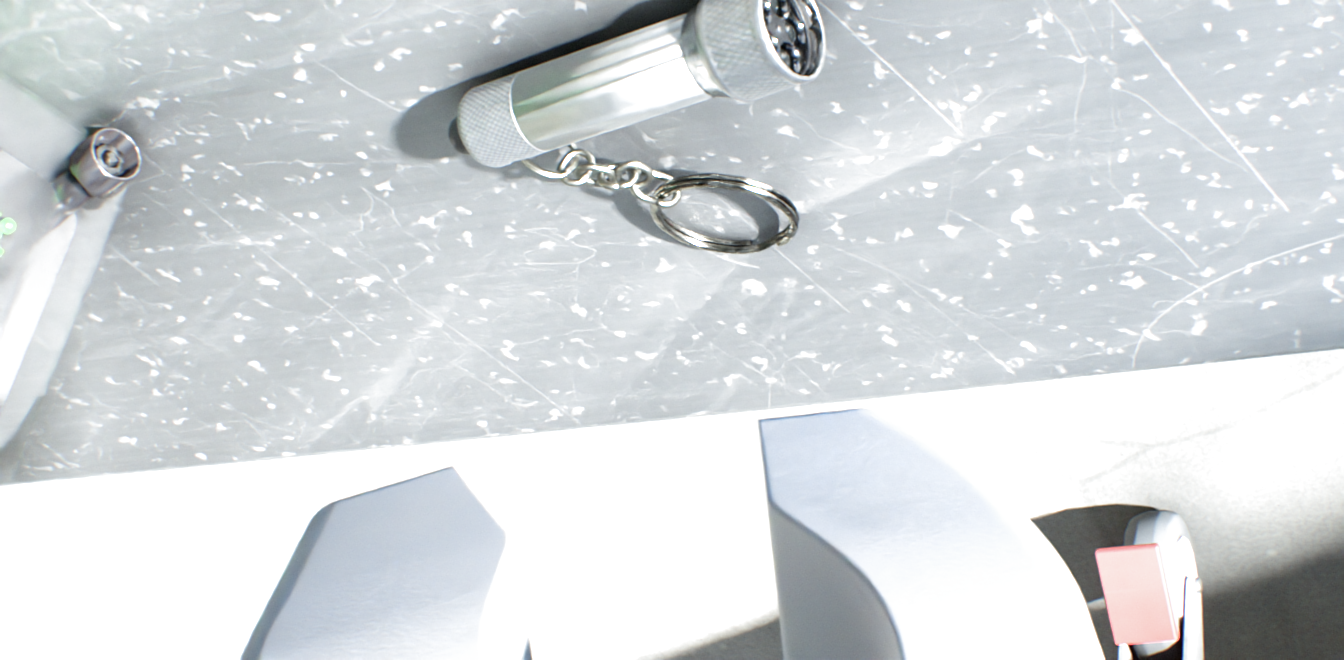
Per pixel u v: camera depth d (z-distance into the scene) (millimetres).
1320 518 1641
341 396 512
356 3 427
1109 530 1687
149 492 1838
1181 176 427
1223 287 446
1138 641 1584
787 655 265
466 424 512
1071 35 407
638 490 1737
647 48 409
